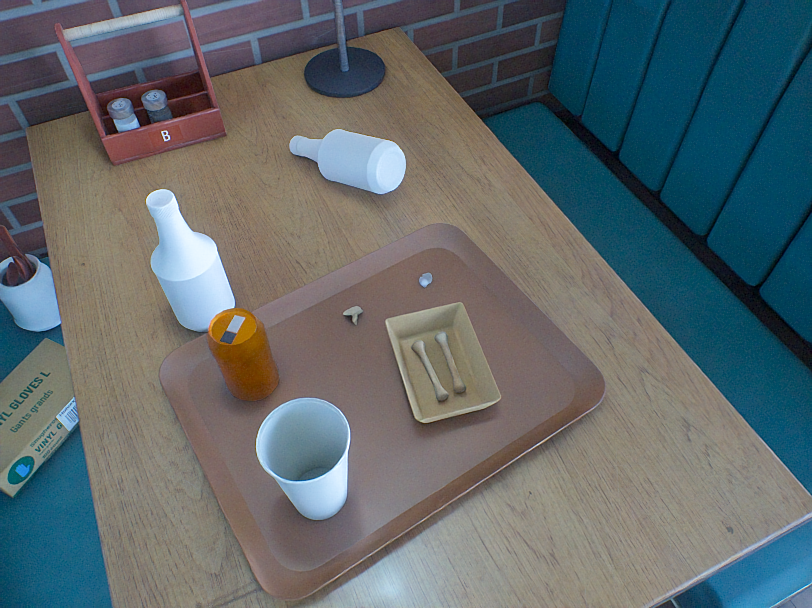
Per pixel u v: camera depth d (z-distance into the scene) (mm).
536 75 1612
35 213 1304
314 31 1281
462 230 991
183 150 1120
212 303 843
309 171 1080
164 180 1074
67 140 1143
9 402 1076
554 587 680
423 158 1093
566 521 721
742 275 1253
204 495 748
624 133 1446
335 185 1058
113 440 793
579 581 683
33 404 1072
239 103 1197
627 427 788
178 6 1014
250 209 1029
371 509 732
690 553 698
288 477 724
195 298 822
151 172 1087
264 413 808
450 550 705
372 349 861
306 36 1281
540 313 871
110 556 709
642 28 1286
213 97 1091
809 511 722
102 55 1144
